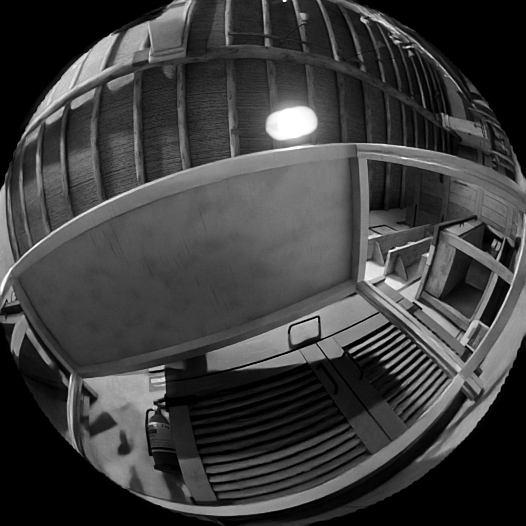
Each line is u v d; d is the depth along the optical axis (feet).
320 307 2.119
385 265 5.364
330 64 6.192
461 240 2.960
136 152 6.251
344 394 1.480
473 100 1.943
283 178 1.547
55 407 1.355
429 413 0.763
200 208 1.430
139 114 5.577
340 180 1.723
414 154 1.003
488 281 2.284
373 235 6.629
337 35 6.042
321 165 1.603
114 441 1.534
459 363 0.956
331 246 1.991
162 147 6.852
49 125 3.554
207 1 2.983
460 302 3.867
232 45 4.789
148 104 5.768
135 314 1.563
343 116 8.422
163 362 1.730
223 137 7.555
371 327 2.173
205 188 1.383
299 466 0.935
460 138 11.605
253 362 1.910
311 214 1.765
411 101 8.171
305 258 1.937
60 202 5.703
